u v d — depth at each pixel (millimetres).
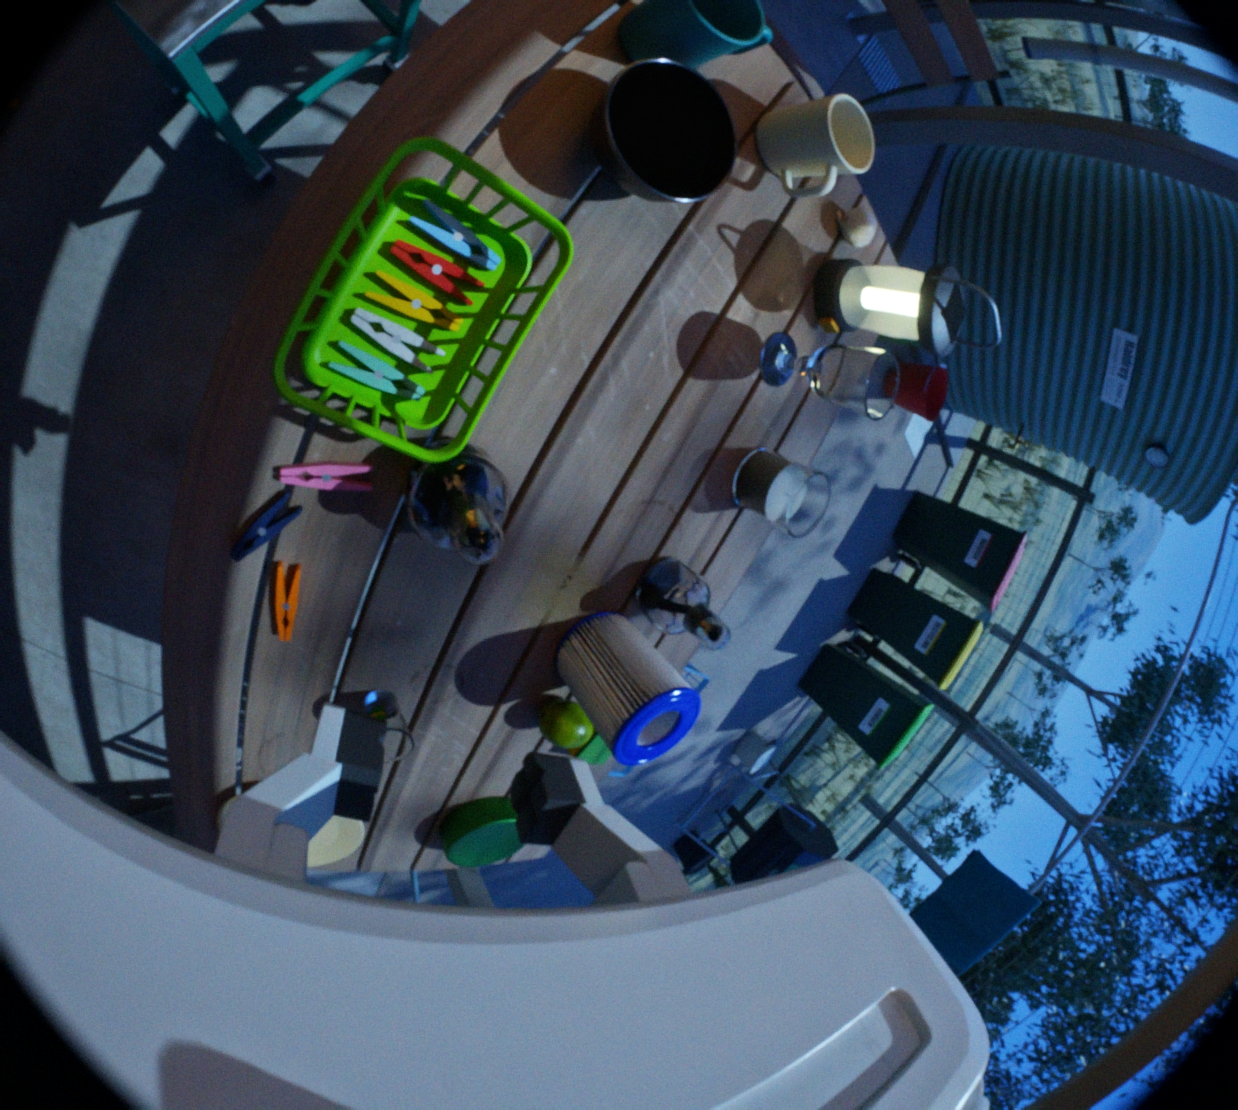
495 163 244
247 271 585
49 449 390
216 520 240
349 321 244
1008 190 1223
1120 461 1346
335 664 343
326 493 286
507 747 513
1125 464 1321
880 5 862
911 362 2008
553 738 471
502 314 279
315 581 306
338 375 255
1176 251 600
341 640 338
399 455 308
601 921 52
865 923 66
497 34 184
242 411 226
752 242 386
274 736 328
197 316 556
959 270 1587
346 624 336
